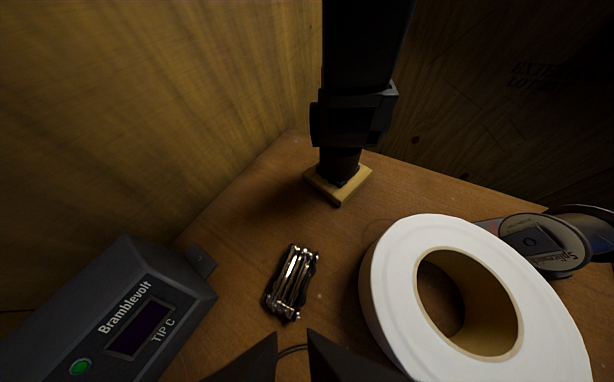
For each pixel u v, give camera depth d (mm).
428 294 156
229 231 227
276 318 159
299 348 140
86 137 121
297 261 175
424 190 232
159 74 146
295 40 281
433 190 230
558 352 87
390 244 142
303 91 371
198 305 144
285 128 371
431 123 729
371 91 106
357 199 236
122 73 125
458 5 441
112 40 113
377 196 235
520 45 430
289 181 271
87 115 117
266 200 253
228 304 171
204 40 166
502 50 456
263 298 163
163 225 209
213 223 237
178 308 133
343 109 126
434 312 146
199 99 188
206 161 231
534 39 409
